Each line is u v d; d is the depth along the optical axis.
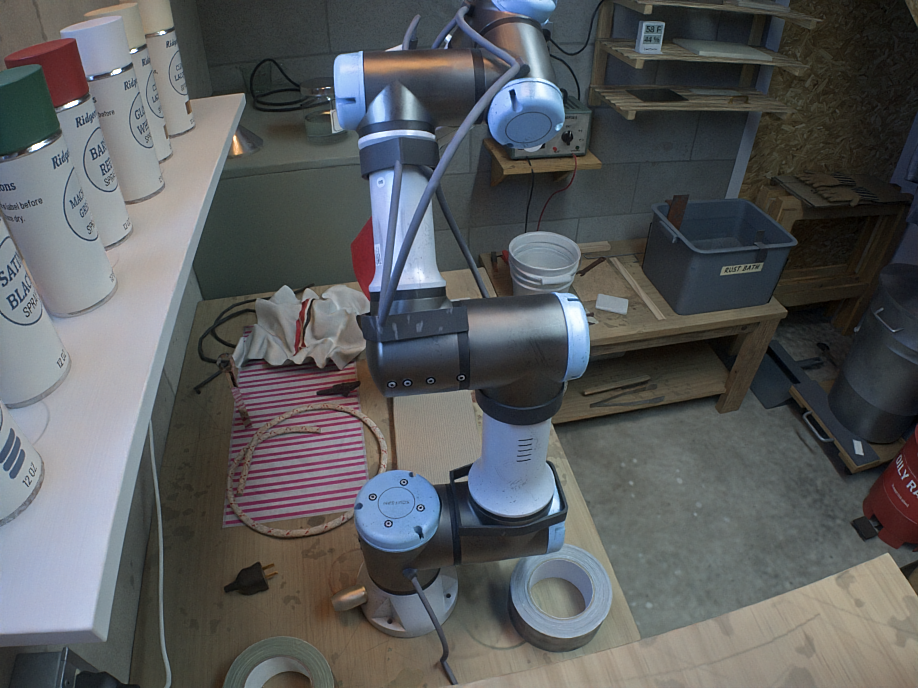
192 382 0.980
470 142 1.741
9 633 0.239
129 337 0.420
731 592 1.545
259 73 1.473
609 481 1.865
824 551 1.629
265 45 1.428
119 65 0.513
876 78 1.845
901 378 1.598
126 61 0.521
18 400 0.355
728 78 1.757
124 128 0.547
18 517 0.292
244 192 1.081
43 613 0.249
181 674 0.600
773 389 2.188
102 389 0.376
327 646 0.640
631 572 1.610
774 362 2.313
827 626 0.217
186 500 0.792
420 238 0.437
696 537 1.694
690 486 1.843
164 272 0.490
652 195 2.006
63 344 0.413
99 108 0.522
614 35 1.602
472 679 0.613
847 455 1.762
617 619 0.668
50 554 0.276
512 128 0.438
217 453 0.861
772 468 1.891
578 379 2.072
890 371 1.618
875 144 2.047
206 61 1.413
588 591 0.670
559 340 0.440
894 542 1.605
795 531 1.692
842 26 1.688
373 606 0.638
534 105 0.416
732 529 1.710
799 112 1.890
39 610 0.250
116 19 0.492
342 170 1.098
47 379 0.366
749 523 1.724
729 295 1.732
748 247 1.609
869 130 1.996
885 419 1.711
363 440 0.886
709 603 1.523
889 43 1.755
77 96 0.436
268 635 0.646
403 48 0.536
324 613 0.672
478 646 0.644
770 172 2.041
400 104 0.416
